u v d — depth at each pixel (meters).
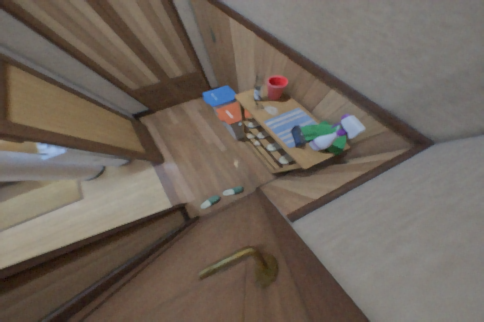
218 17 0.659
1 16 0.593
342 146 0.464
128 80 1.070
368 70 0.303
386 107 0.320
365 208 0.176
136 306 0.238
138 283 0.336
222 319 0.133
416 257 0.094
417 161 0.243
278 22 0.412
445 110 0.246
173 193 1.139
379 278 0.091
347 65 0.331
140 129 1.260
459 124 0.243
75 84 0.941
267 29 0.464
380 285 0.087
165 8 0.785
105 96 1.105
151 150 1.178
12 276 0.309
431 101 0.253
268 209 0.350
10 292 0.296
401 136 0.328
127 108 1.298
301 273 0.117
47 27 0.672
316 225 0.188
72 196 1.136
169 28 0.880
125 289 0.336
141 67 1.023
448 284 0.074
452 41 0.198
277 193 0.504
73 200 1.123
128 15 0.752
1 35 0.637
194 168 1.227
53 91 0.713
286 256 0.146
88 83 0.969
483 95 0.205
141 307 0.229
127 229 0.595
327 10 0.295
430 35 0.210
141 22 0.800
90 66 0.881
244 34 0.577
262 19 0.455
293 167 0.565
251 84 0.828
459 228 0.100
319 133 0.458
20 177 0.810
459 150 0.213
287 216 0.239
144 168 1.232
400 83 0.273
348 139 0.471
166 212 0.873
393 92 0.291
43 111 0.598
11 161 0.758
